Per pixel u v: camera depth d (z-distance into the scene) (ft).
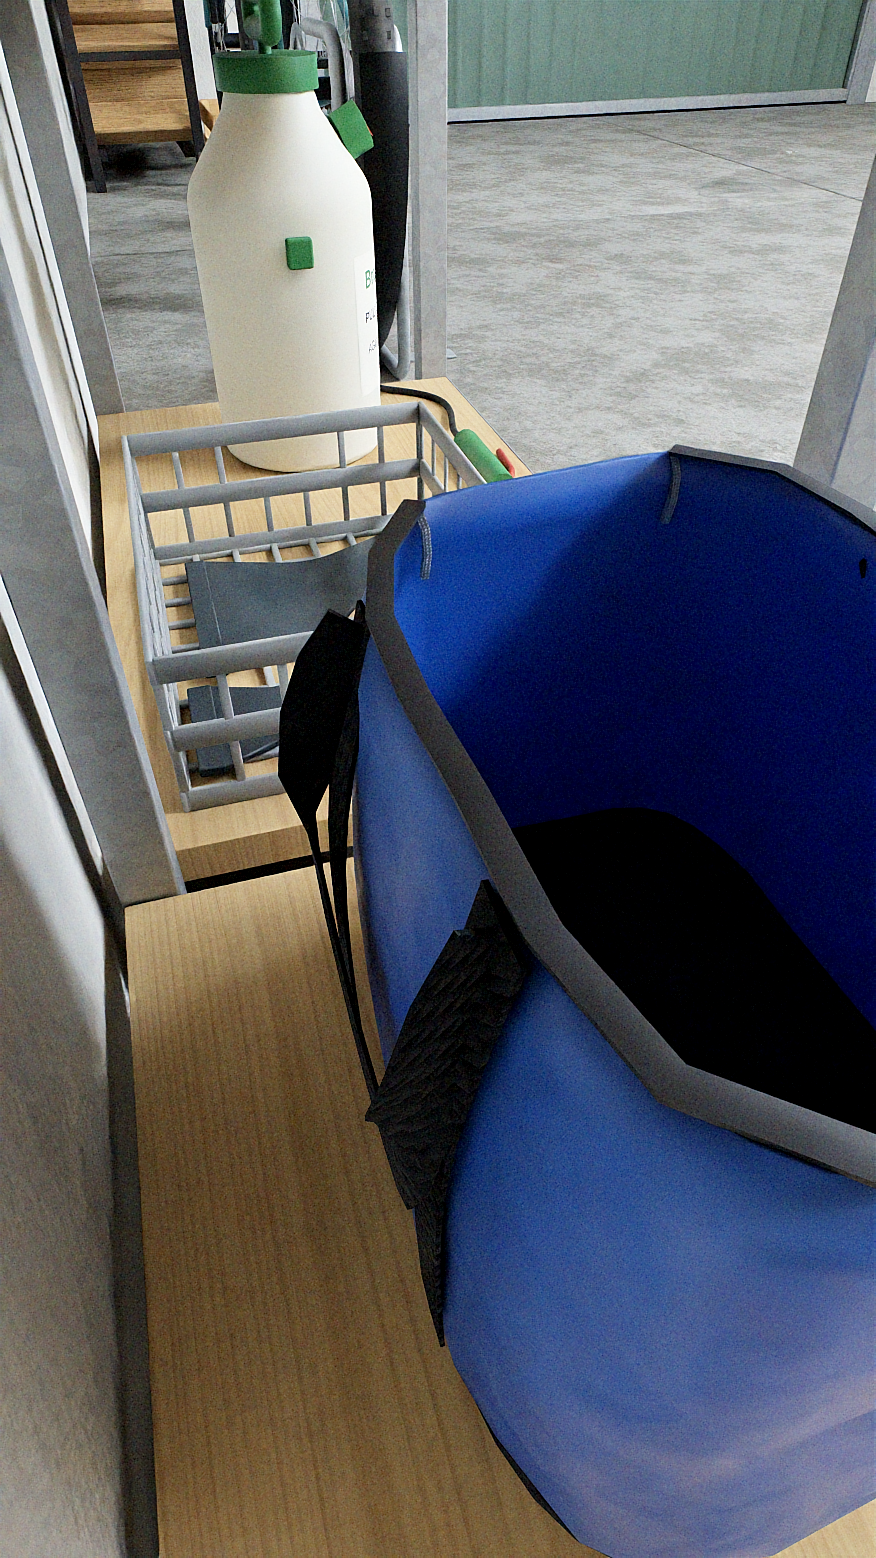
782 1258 0.547
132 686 2.291
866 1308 0.575
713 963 1.636
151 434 2.495
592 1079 0.603
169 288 6.241
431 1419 1.140
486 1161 0.752
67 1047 1.292
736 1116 0.529
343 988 1.122
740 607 1.384
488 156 10.130
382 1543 1.052
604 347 5.228
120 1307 1.295
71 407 3.182
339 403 3.080
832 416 1.554
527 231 7.406
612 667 1.525
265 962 1.659
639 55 12.076
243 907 1.756
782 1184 0.524
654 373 4.900
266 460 3.176
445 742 0.781
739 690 1.478
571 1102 0.625
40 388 1.214
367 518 2.837
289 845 1.952
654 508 1.311
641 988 1.605
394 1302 1.239
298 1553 1.047
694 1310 0.602
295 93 2.631
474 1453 1.114
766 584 1.321
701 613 1.438
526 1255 0.728
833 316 1.506
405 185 3.962
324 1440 1.125
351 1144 1.404
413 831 0.835
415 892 0.851
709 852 1.687
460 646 1.356
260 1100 1.459
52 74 6.823
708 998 1.589
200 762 2.002
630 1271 0.625
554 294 6.043
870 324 1.433
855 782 1.284
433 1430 1.132
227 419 3.192
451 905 0.760
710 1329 0.607
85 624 1.366
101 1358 1.146
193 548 2.739
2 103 2.954
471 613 1.321
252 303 2.836
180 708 2.212
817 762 1.357
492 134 11.336
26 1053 1.088
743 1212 0.544
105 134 8.597
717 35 12.183
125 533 2.899
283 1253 1.287
